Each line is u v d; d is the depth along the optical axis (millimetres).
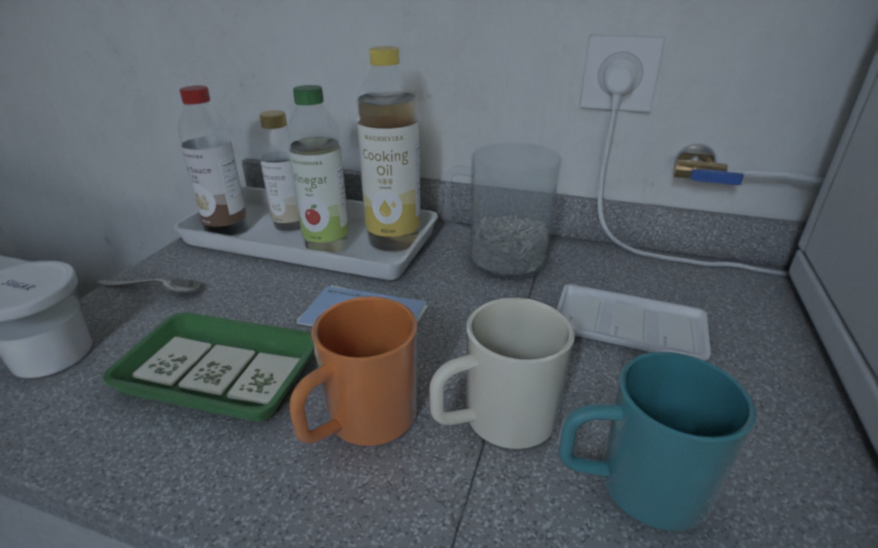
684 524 348
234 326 533
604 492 383
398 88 721
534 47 638
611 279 635
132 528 369
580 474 397
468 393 423
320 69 745
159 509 376
